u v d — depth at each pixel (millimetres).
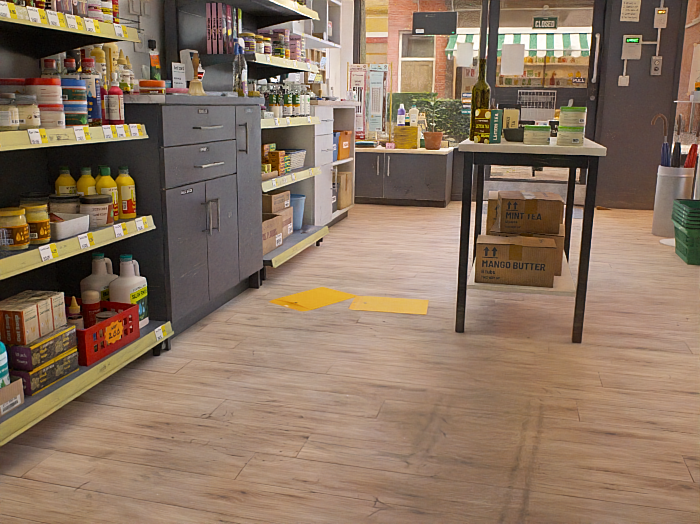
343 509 1488
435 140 5847
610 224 5216
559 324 2783
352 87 6042
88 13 1949
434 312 2926
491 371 2280
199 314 2768
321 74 5761
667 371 2293
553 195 2870
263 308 2952
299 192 4286
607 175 6007
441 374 2250
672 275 3632
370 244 4340
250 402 2021
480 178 3420
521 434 1842
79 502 1497
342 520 1448
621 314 2929
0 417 1608
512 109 2956
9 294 2196
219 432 1832
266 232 3410
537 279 2585
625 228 5047
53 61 1994
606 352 2469
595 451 1751
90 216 2038
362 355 2414
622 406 2020
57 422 1874
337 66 6279
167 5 3120
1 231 1686
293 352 2435
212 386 2130
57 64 2346
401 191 5941
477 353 2444
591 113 5946
